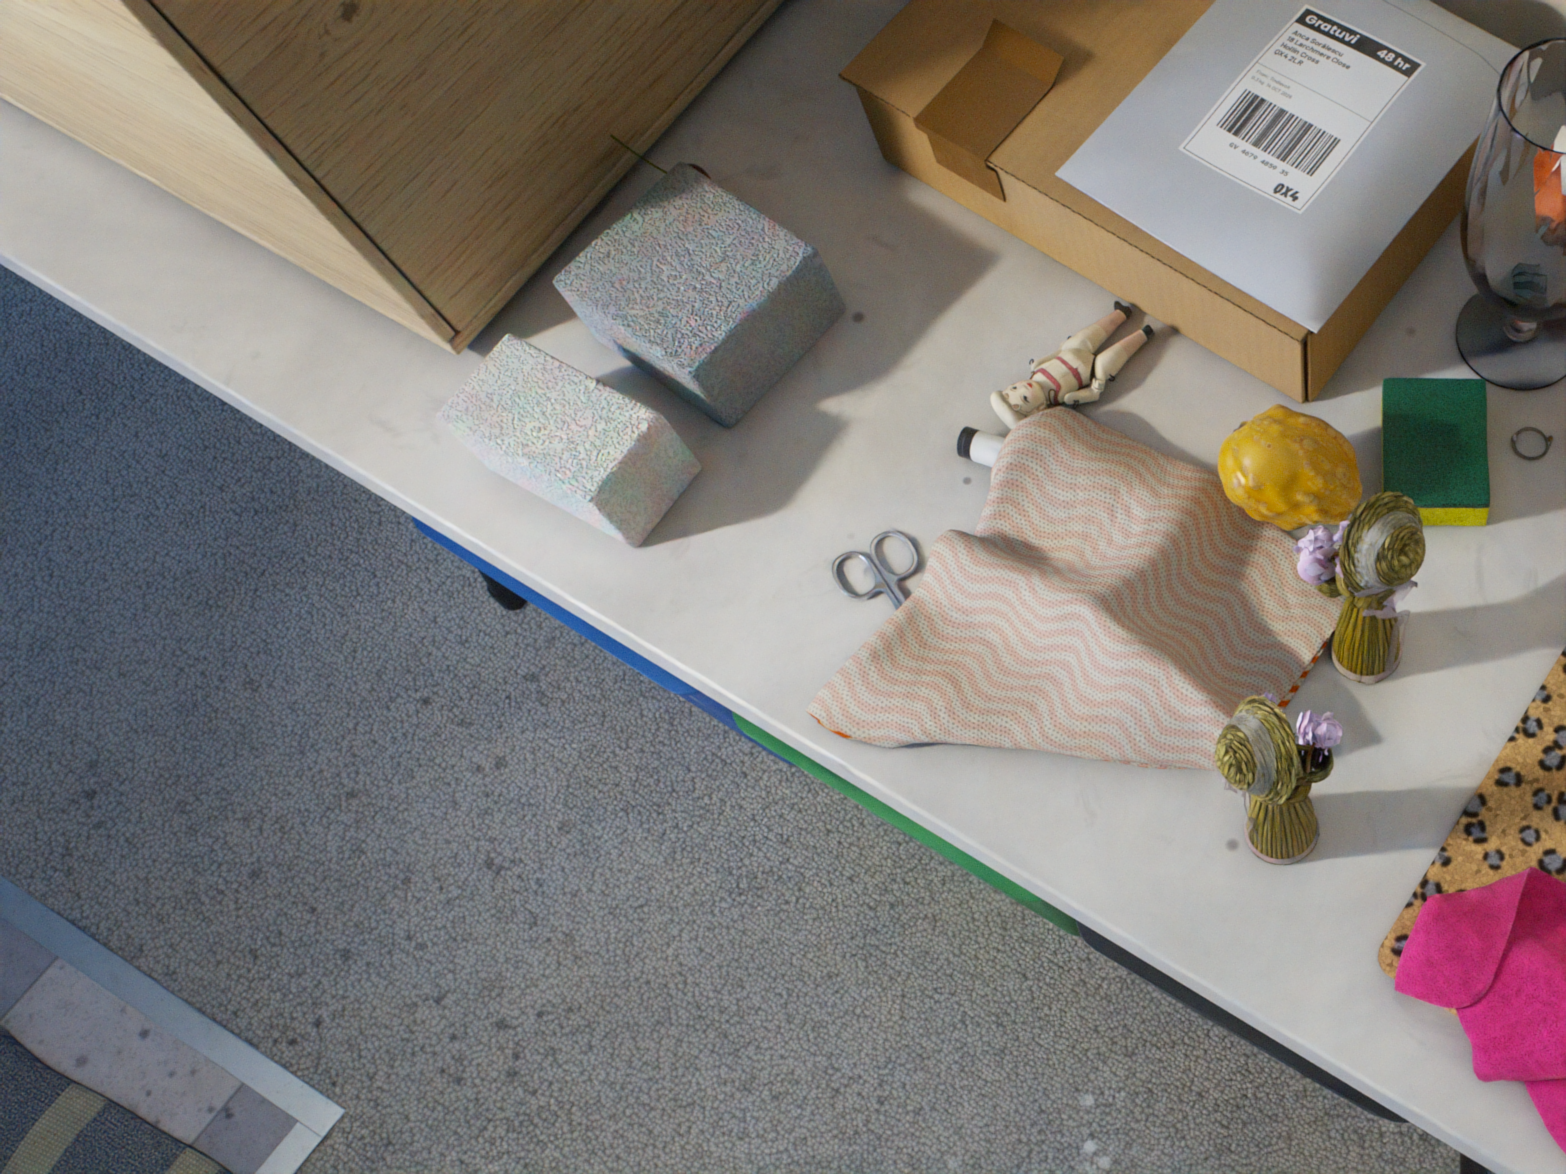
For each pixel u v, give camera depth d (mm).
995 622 716
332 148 644
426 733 1477
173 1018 1379
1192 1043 1410
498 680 1496
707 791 1469
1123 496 728
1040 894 719
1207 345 778
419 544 1539
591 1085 1378
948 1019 1409
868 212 801
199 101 602
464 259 731
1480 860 697
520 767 1469
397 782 1460
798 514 744
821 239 794
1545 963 662
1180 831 701
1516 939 670
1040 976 1424
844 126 817
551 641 1511
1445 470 738
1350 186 722
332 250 701
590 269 725
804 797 1471
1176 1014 1418
